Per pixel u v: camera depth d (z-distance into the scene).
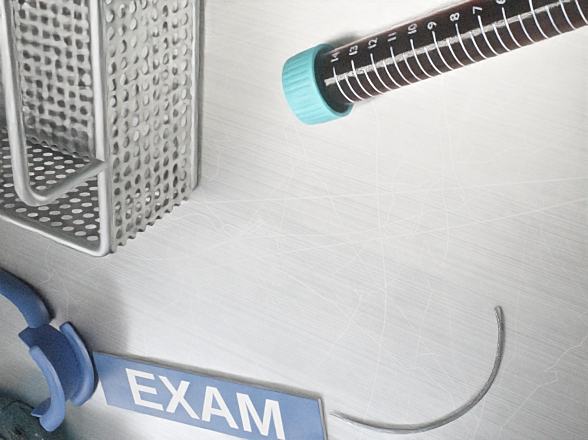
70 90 0.315
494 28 0.213
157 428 0.380
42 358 0.361
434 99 0.248
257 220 0.300
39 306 0.376
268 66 0.270
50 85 0.319
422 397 0.299
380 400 0.309
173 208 0.317
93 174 0.248
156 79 0.289
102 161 0.251
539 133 0.237
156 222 0.324
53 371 0.362
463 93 0.243
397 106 0.255
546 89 0.231
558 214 0.245
